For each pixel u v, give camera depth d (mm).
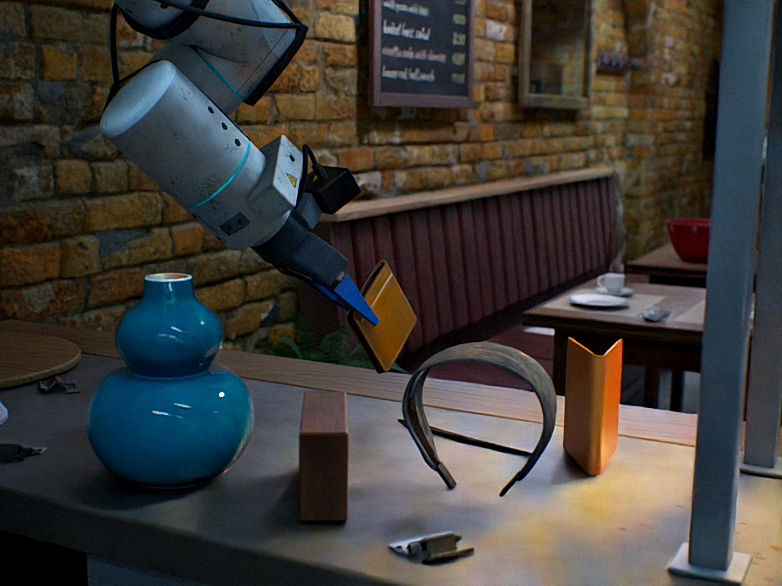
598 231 5441
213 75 1087
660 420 1215
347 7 3285
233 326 2880
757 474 1034
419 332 3514
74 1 2246
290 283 3140
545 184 4633
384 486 988
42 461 1045
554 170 5279
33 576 1654
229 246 1101
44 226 2236
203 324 965
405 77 3572
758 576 805
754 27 735
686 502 957
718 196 763
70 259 2308
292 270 1153
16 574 1672
